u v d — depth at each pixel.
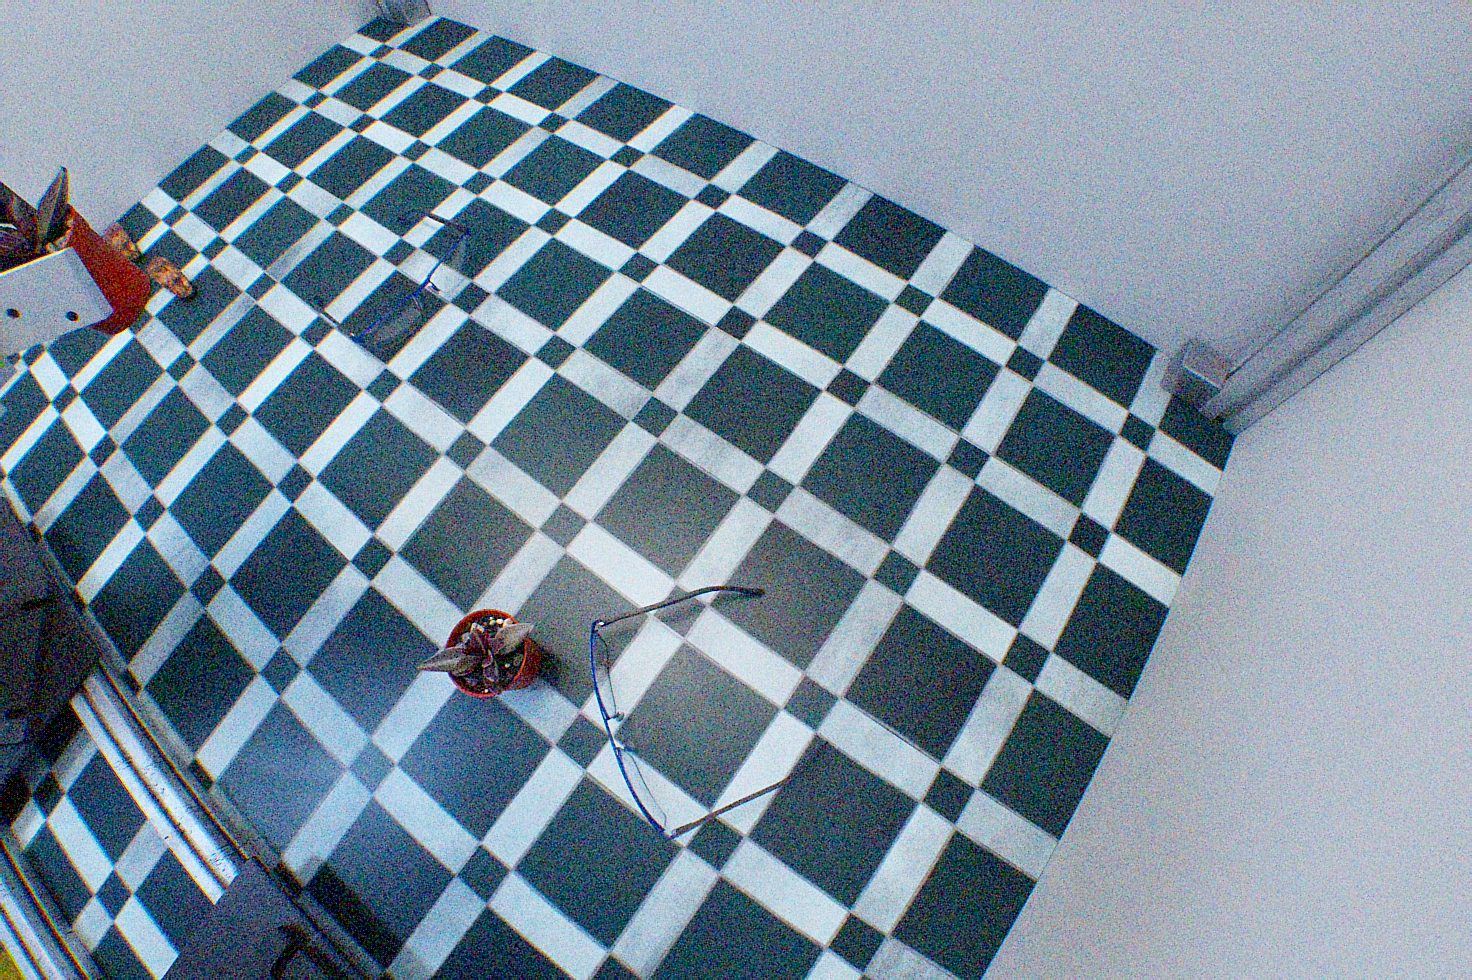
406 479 0.464
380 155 0.600
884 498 0.460
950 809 0.384
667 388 0.492
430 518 0.453
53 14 0.425
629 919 0.360
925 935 0.357
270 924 0.319
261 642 0.417
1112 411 0.488
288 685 0.406
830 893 0.366
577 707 0.406
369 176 0.588
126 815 0.367
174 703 0.398
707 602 0.432
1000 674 0.415
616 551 0.445
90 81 0.485
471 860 0.370
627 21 0.554
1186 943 0.221
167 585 0.431
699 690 0.411
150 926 0.341
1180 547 0.447
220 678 0.406
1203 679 0.334
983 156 0.468
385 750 0.393
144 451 0.474
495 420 0.482
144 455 0.473
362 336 0.476
